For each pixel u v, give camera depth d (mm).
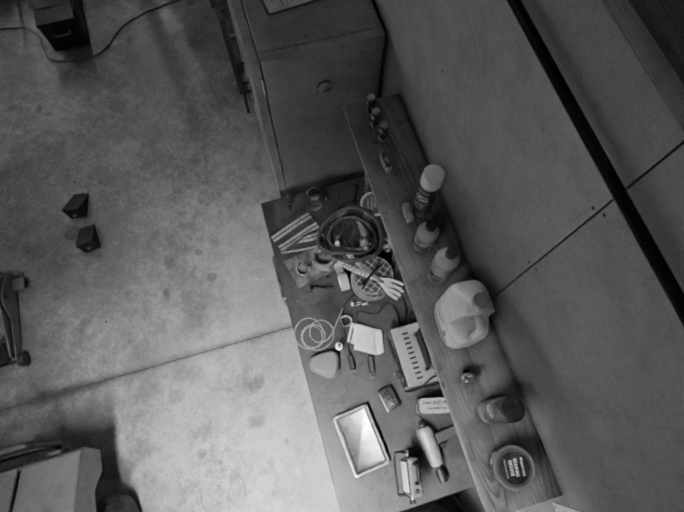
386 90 1934
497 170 1189
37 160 3377
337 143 2274
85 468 2166
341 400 1988
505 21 985
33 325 2975
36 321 2984
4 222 3210
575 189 905
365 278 2058
